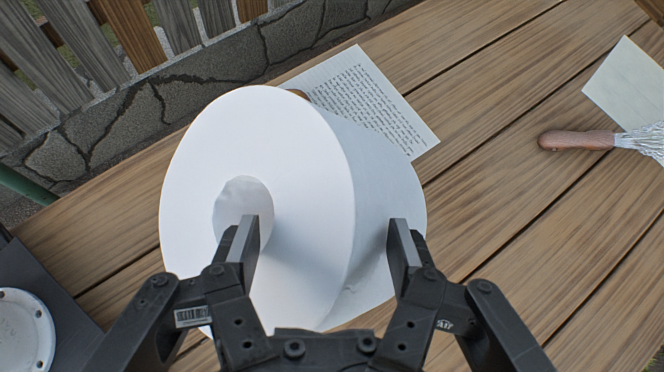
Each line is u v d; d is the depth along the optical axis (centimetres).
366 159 18.3
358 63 60.0
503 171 55.9
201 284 13.3
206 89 131.1
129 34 93.2
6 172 85.7
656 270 52.8
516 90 61.2
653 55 68.2
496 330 11.6
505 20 66.5
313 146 17.1
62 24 78.8
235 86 140.1
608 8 71.2
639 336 49.1
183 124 135.2
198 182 21.1
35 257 42.4
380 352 10.2
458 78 60.9
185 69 116.6
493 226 52.8
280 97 18.3
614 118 61.5
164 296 12.3
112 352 10.2
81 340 39.7
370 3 148.8
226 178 19.9
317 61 59.4
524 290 50.0
